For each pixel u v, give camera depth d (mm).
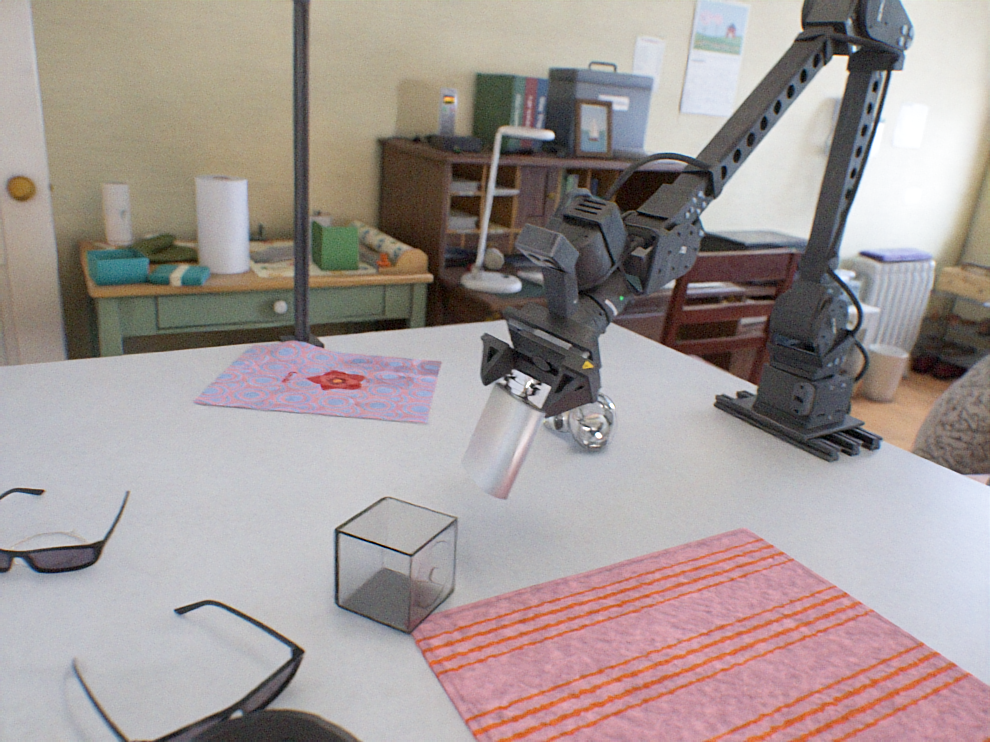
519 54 2698
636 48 2919
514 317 768
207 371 1194
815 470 1042
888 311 3934
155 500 831
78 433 962
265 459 939
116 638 628
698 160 815
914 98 3787
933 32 3695
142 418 1018
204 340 2497
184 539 767
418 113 2592
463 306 2181
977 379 2291
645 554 804
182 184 2310
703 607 727
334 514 834
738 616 718
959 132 4050
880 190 3894
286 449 969
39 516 784
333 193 2542
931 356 4586
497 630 671
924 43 3690
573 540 826
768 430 1148
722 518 897
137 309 1837
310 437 1007
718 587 759
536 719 579
